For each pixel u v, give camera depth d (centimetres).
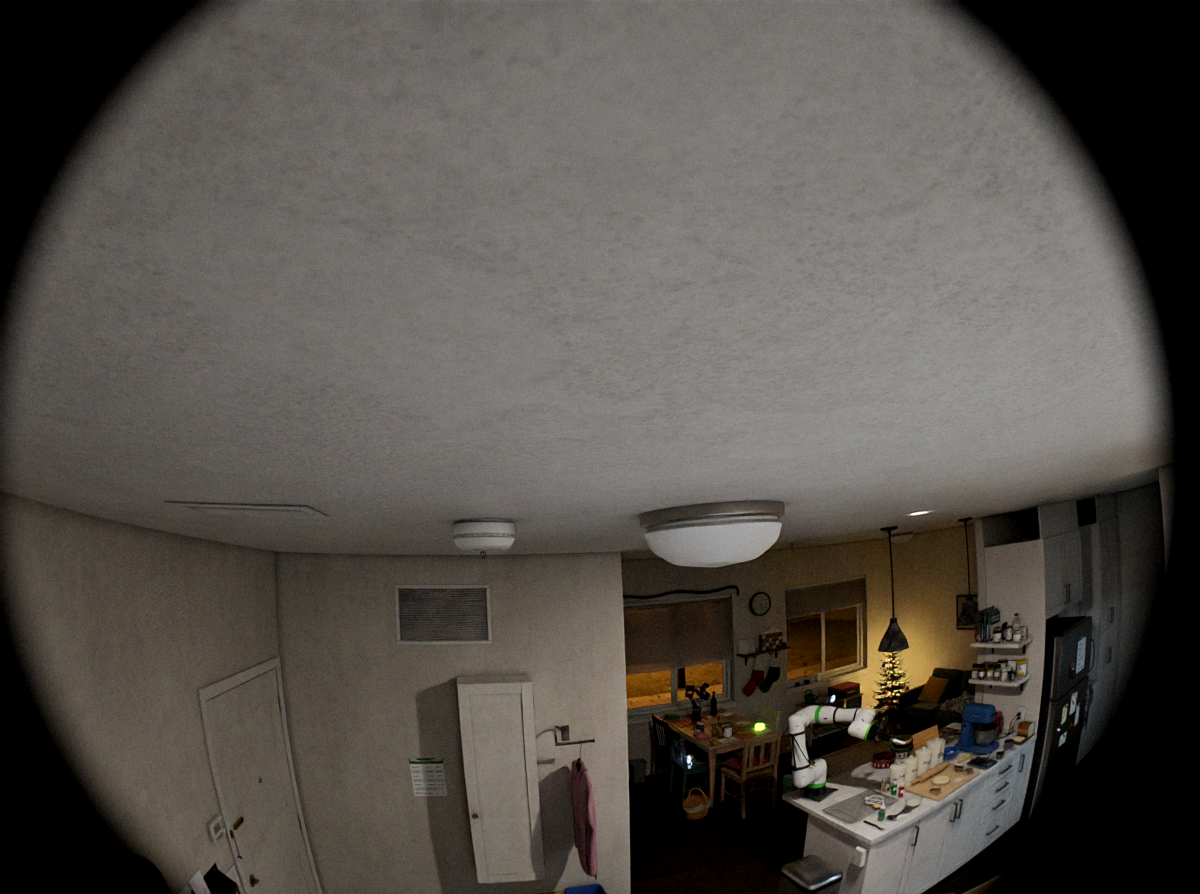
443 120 11.1
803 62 9.0
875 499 110.0
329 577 277.9
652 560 622.4
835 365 28.8
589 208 15.3
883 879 198.9
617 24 8.5
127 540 120.0
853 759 499.9
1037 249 14.4
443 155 12.4
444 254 17.3
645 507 95.5
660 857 357.7
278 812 205.6
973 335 23.4
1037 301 18.5
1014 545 303.7
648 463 55.7
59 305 14.2
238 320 19.7
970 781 223.6
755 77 9.7
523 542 187.7
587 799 236.3
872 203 14.1
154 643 128.6
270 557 263.4
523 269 18.8
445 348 25.3
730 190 14.3
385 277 18.4
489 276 19.1
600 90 10.5
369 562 285.1
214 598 184.2
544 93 10.5
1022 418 41.1
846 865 214.6
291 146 10.9
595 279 19.7
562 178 13.9
